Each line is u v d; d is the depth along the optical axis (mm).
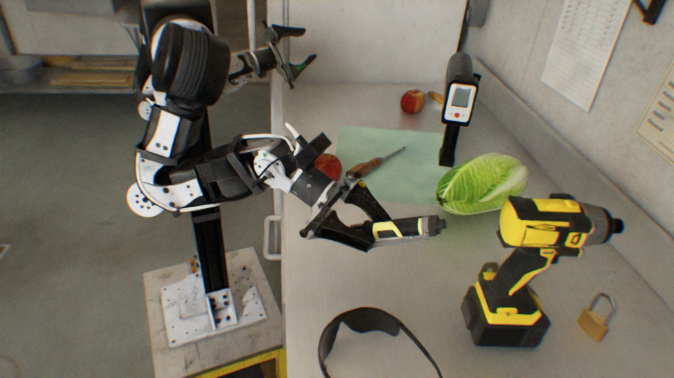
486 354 632
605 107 879
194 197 689
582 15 935
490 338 625
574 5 960
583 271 781
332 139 1134
